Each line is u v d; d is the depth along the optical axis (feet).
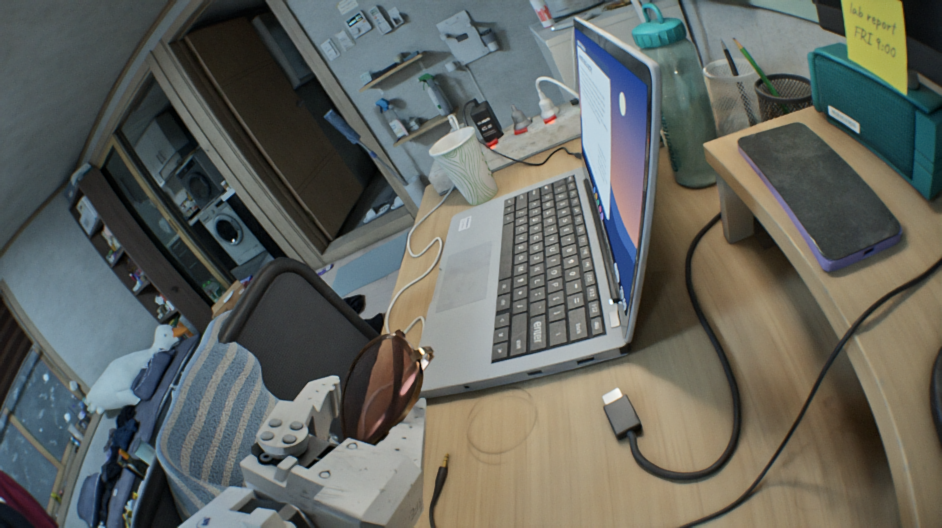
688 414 0.789
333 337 1.588
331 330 1.593
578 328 1.091
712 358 0.855
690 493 0.647
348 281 7.922
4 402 3.441
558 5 2.633
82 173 7.027
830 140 0.664
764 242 0.985
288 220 8.464
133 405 7.705
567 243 1.394
